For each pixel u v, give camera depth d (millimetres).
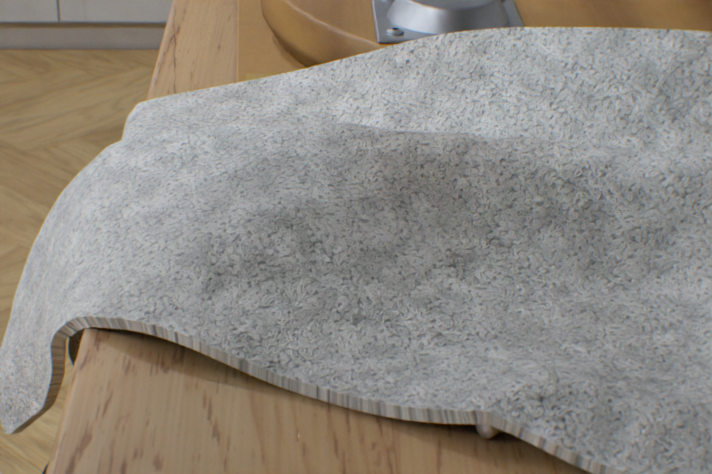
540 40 525
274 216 420
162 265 416
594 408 359
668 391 371
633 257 432
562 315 411
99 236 444
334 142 454
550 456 356
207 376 388
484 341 398
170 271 412
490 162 447
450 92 521
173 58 617
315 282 409
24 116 2817
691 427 356
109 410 372
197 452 356
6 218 2405
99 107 2865
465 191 443
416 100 524
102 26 3155
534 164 446
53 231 490
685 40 522
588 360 387
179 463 352
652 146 504
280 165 446
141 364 393
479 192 442
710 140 506
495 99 516
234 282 406
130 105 2877
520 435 354
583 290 423
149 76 3028
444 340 398
